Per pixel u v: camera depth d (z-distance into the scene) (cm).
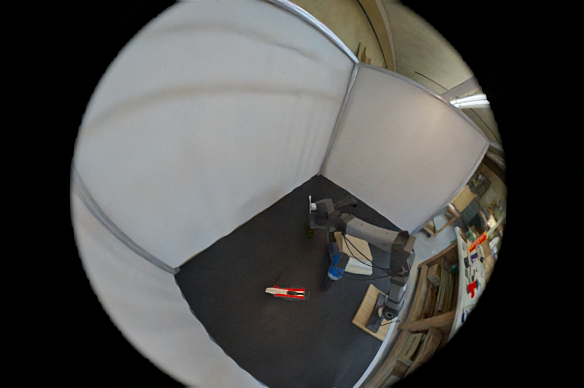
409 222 75.6
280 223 71.1
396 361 41.2
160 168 23.8
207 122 27.3
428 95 39.1
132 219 22.0
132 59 6.5
